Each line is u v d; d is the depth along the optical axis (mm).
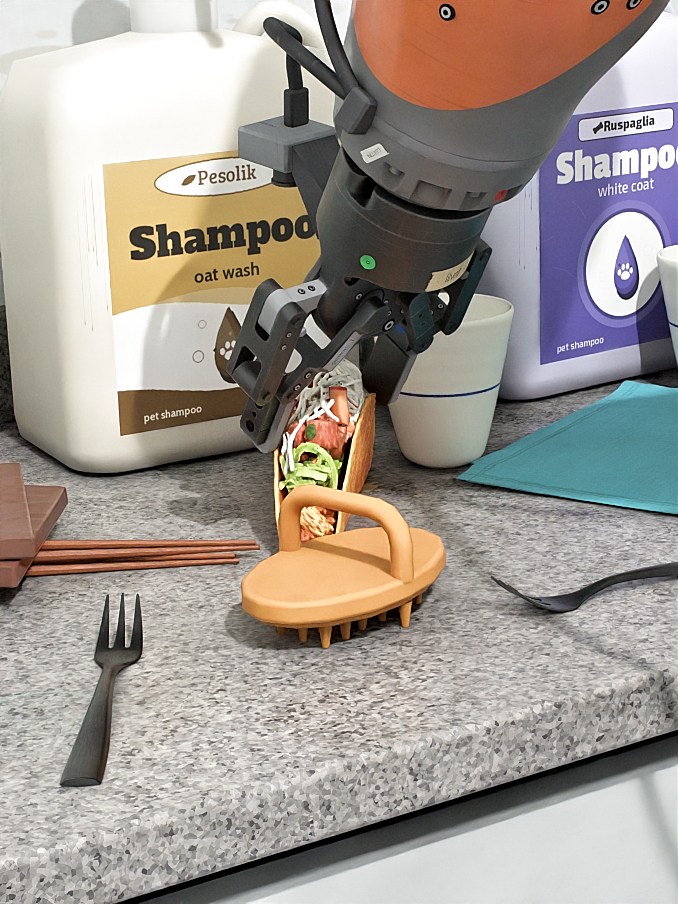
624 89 1210
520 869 831
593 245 1222
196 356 1106
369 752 751
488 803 826
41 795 725
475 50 789
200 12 1091
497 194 870
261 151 954
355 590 845
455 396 1072
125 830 700
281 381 944
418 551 891
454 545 976
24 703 806
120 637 859
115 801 718
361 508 861
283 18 1160
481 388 1076
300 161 943
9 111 1106
